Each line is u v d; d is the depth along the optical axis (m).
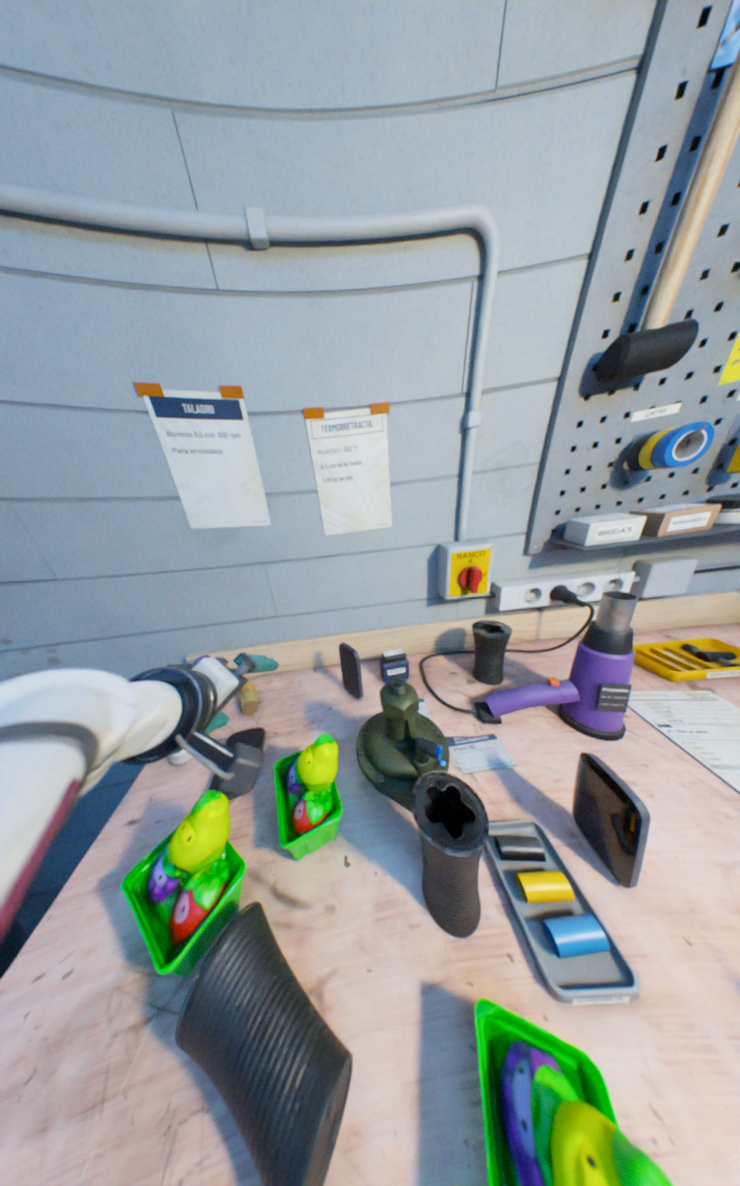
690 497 0.704
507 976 0.335
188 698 0.265
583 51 0.491
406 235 0.510
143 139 0.470
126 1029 0.338
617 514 0.652
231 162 0.479
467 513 0.658
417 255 0.525
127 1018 0.343
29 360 0.529
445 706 0.615
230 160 0.479
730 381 0.622
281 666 0.751
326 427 0.584
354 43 0.464
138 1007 0.347
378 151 0.490
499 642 0.616
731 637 0.785
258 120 0.472
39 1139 0.309
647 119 0.506
